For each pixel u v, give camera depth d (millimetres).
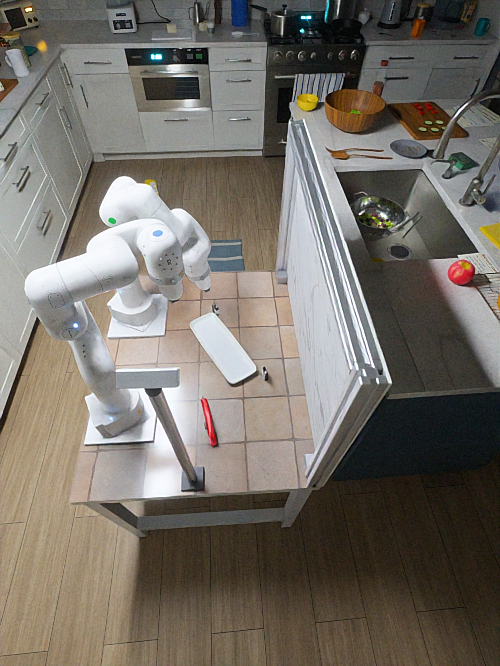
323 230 727
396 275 1229
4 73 2269
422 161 1685
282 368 1210
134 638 1357
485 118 1953
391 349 1046
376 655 1337
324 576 1480
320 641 1358
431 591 1455
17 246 1982
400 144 1761
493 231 1360
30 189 2161
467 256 1290
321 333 909
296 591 1449
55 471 1715
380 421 1139
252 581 1467
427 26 2996
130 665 1312
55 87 2562
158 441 1056
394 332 1083
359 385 526
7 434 1820
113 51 2695
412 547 1546
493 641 1365
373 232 1607
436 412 1117
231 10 2880
